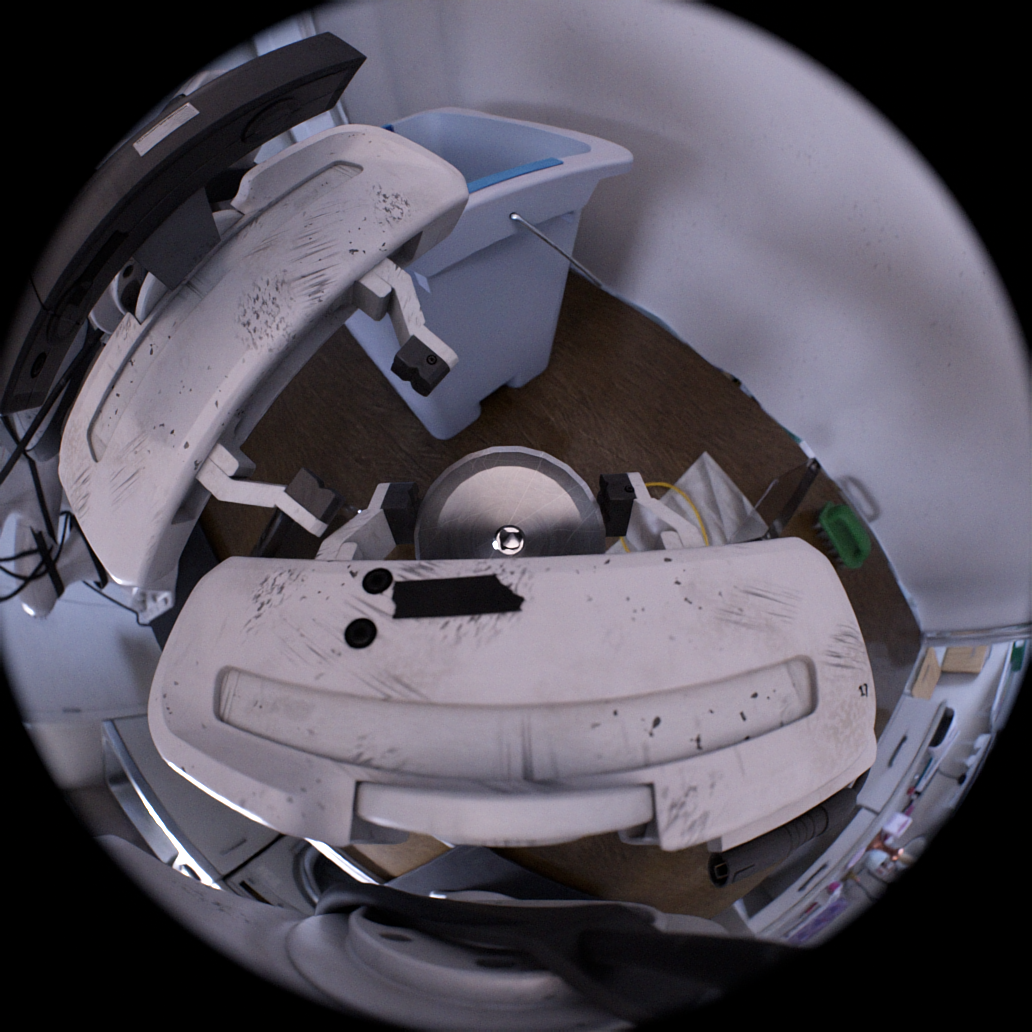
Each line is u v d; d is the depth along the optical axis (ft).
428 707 0.207
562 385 1.638
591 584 0.267
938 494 0.775
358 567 0.290
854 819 1.116
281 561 0.297
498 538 0.459
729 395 1.596
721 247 1.046
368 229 0.292
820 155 0.331
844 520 1.189
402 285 0.340
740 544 0.289
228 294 0.238
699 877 0.985
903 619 1.221
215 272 0.230
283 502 0.313
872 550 1.356
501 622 0.247
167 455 0.229
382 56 0.611
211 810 1.503
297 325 0.283
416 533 0.416
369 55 0.581
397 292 0.339
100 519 0.185
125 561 0.204
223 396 0.254
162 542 0.244
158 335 0.210
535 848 1.150
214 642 0.220
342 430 1.650
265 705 0.194
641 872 1.053
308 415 1.686
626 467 1.537
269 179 0.210
